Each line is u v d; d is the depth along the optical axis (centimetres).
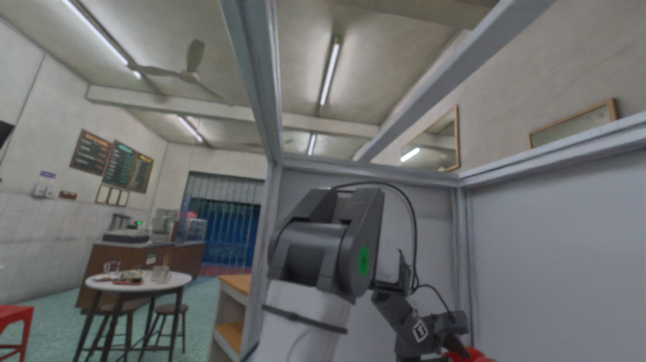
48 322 268.6
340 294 19.8
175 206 592.3
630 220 36.3
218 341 156.2
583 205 42.3
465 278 63.6
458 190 69.1
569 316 42.4
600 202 40.0
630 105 101.4
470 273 64.2
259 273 58.3
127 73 342.2
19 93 288.3
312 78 314.2
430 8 180.8
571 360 41.4
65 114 347.0
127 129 473.8
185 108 390.3
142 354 205.9
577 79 122.5
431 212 70.6
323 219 27.6
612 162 39.1
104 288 171.6
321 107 383.7
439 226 70.0
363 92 333.8
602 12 115.1
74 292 375.8
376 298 44.9
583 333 40.2
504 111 164.8
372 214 24.1
